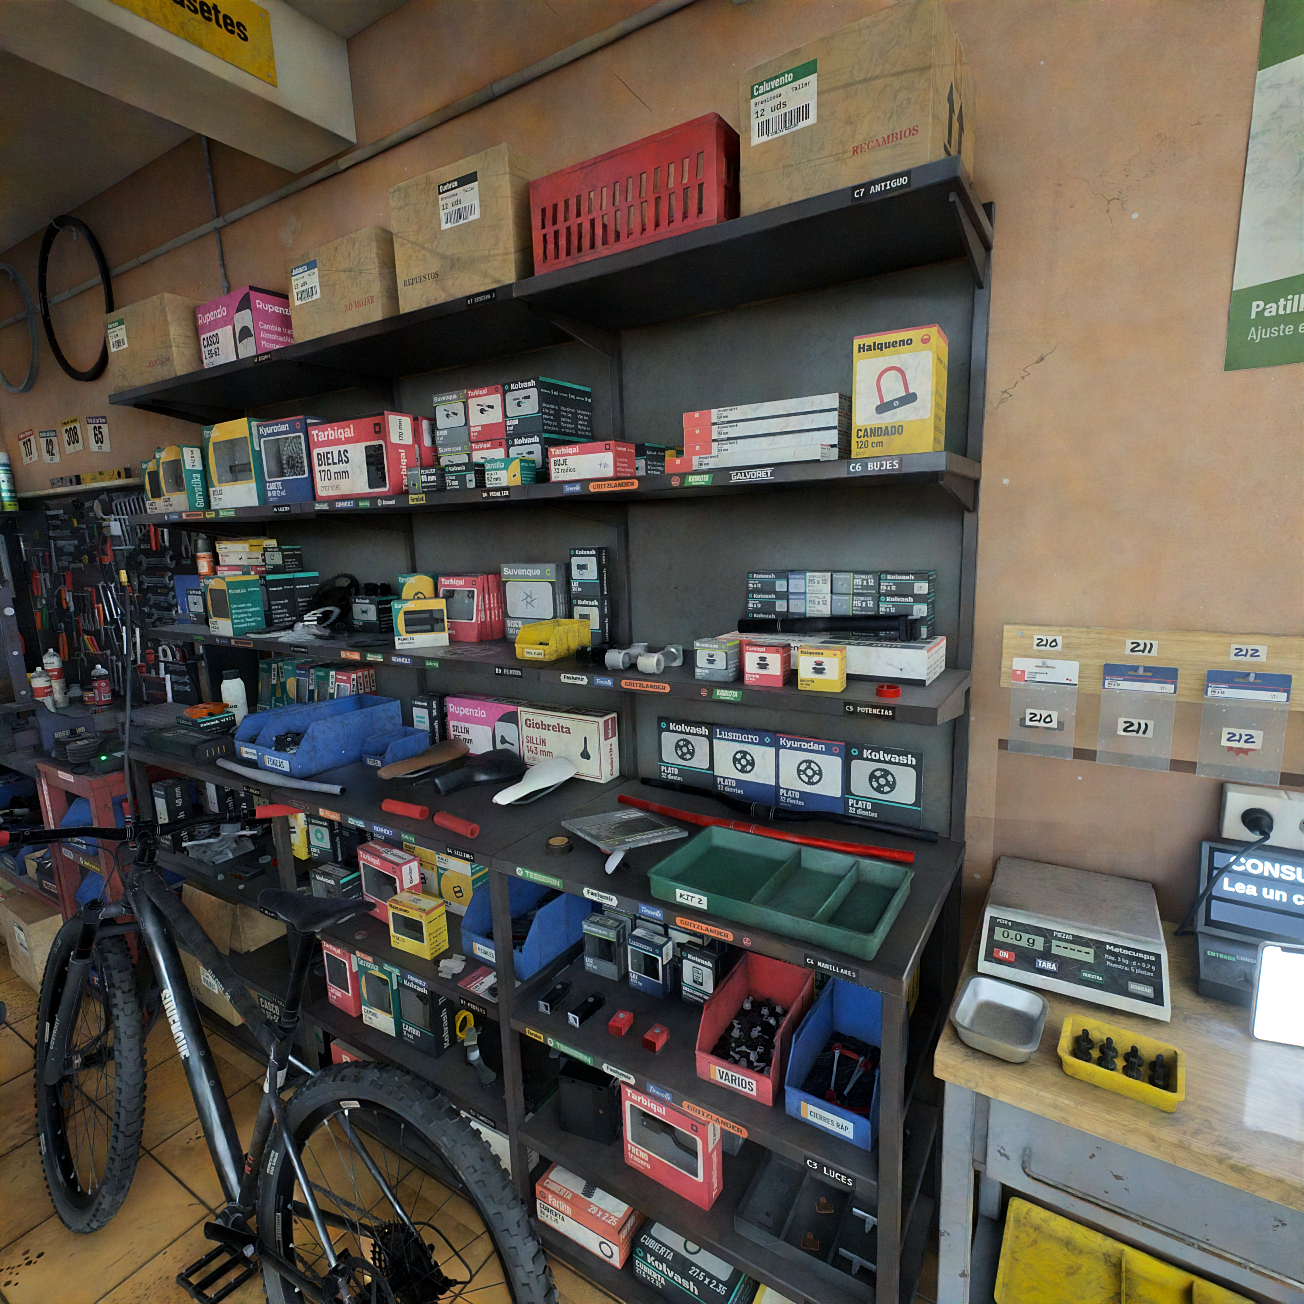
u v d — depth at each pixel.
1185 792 1.257
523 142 1.762
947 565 1.399
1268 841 1.170
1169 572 1.217
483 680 2.151
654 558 1.756
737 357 1.557
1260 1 1.052
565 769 1.830
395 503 1.708
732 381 1.572
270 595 2.319
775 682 1.299
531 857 1.453
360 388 2.034
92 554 3.407
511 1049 1.539
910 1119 1.568
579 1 1.621
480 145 1.833
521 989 1.607
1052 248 1.229
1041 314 1.253
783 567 1.580
